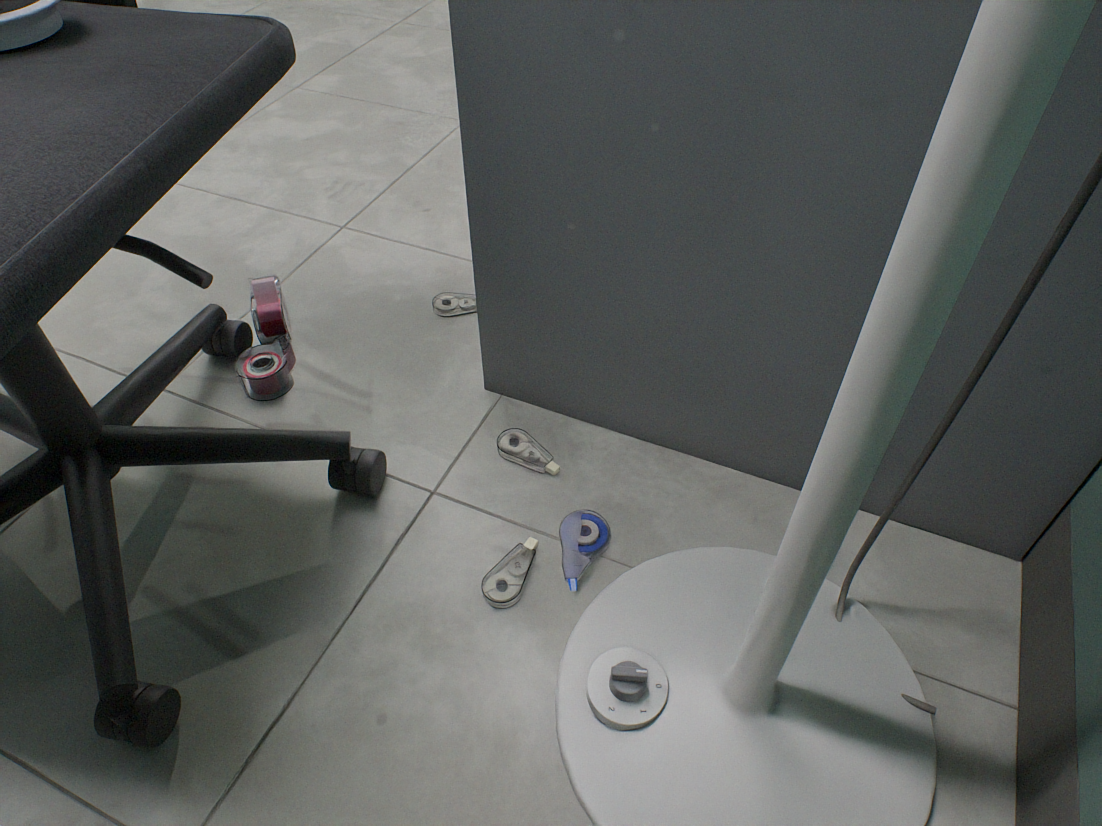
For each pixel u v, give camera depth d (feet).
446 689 2.260
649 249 2.330
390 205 4.119
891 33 1.670
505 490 2.775
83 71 1.659
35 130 1.462
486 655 2.334
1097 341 1.934
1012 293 1.944
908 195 1.891
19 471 2.359
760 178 2.027
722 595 2.371
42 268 1.284
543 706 2.222
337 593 2.486
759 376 2.481
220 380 3.186
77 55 1.721
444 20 6.030
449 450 2.909
